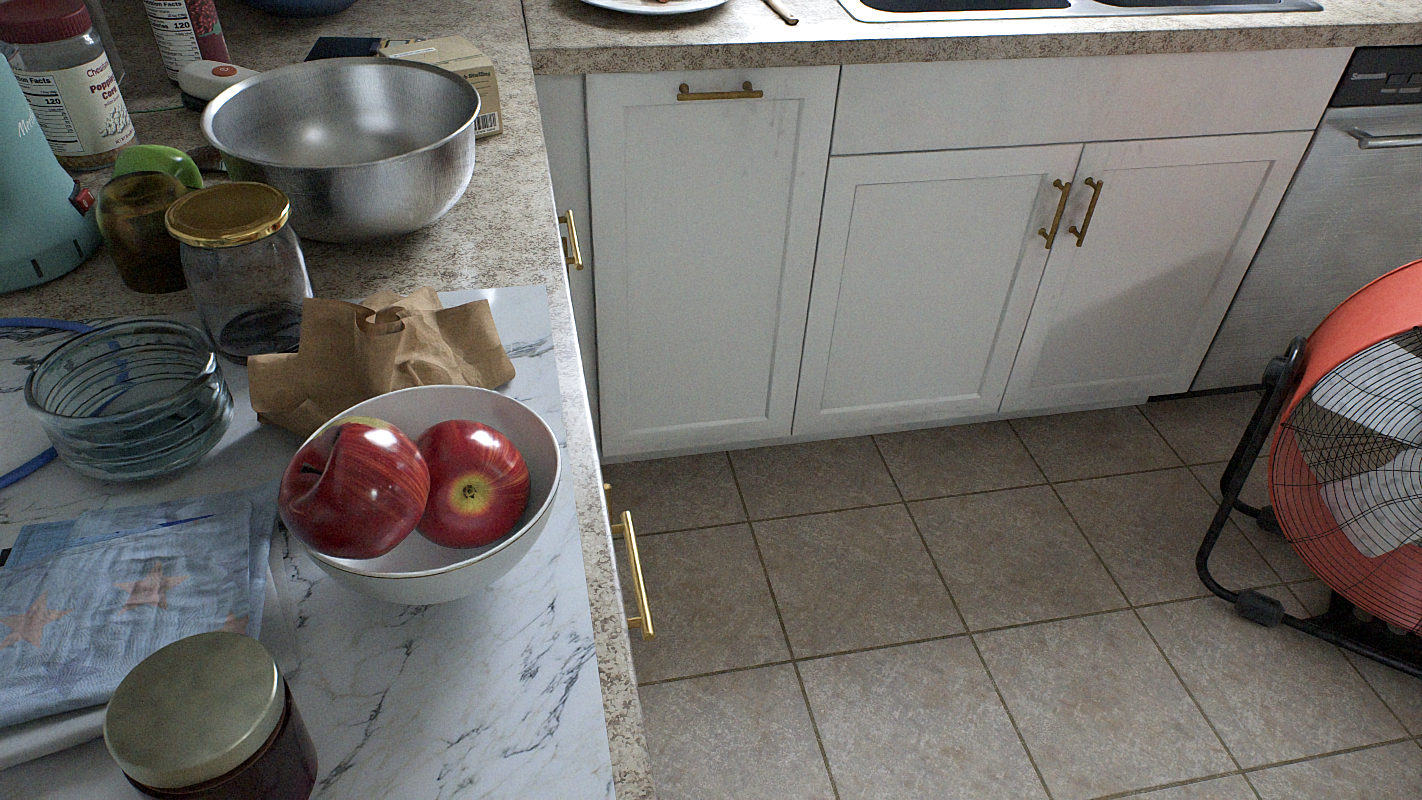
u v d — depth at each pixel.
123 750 0.409
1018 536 1.879
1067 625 1.718
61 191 0.814
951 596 1.758
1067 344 1.906
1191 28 1.482
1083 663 1.657
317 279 0.843
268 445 0.676
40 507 0.622
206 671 0.439
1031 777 1.489
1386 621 1.623
